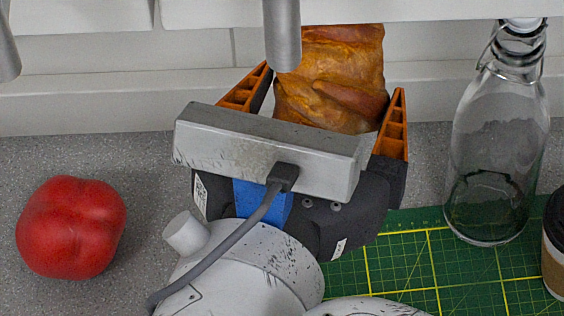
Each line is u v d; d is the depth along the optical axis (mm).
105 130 1143
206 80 1096
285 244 689
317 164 665
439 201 1104
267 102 1112
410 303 1057
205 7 502
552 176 1112
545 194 1101
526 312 1050
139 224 1101
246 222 635
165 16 506
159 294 666
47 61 1088
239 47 1078
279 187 651
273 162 671
